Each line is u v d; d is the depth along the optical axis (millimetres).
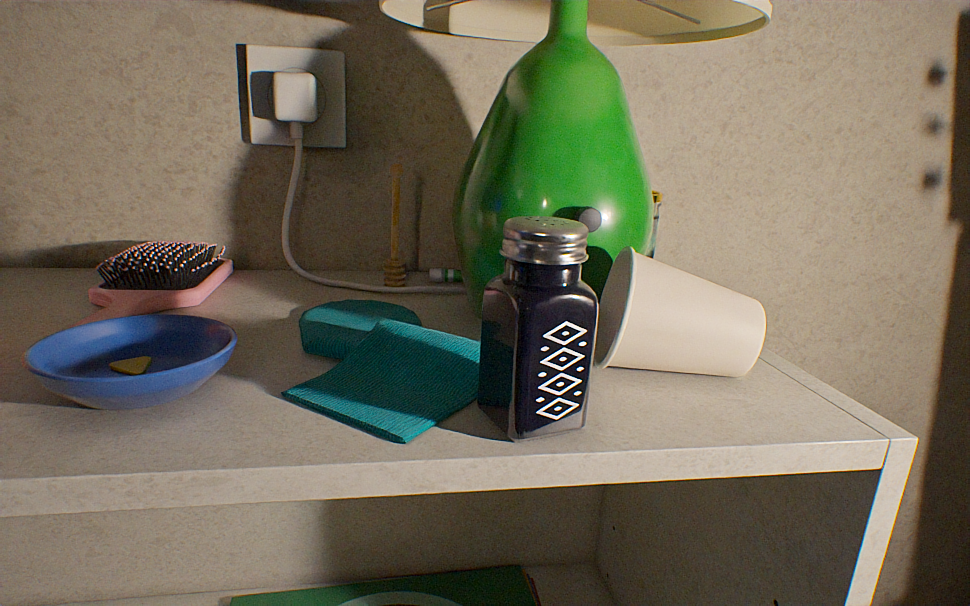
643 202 425
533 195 401
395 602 653
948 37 651
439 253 626
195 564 659
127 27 521
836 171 675
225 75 545
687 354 369
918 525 860
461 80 580
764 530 429
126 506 263
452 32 525
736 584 462
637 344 364
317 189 587
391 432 298
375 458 281
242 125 559
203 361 312
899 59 649
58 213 554
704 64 615
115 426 296
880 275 726
